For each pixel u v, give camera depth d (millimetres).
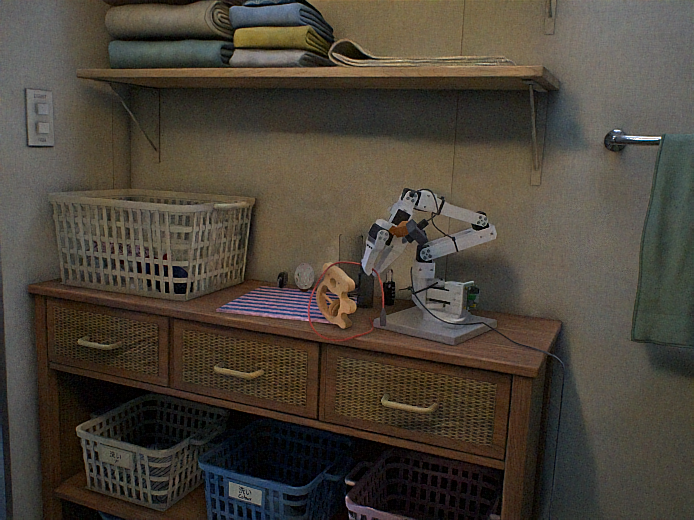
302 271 1477
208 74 1345
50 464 1546
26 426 1529
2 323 1441
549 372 1354
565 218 1335
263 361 1270
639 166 1268
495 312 1404
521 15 1314
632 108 1259
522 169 1355
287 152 1562
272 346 1257
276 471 1637
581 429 1380
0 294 1428
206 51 1363
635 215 1283
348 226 1526
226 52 1401
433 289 1239
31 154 1462
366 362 1184
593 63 1275
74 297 1428
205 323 1315
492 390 1099
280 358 1254
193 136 1660
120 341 1407
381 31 1431
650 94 1244
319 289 1256
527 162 1349
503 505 1119
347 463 1511
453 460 1465
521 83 1208
